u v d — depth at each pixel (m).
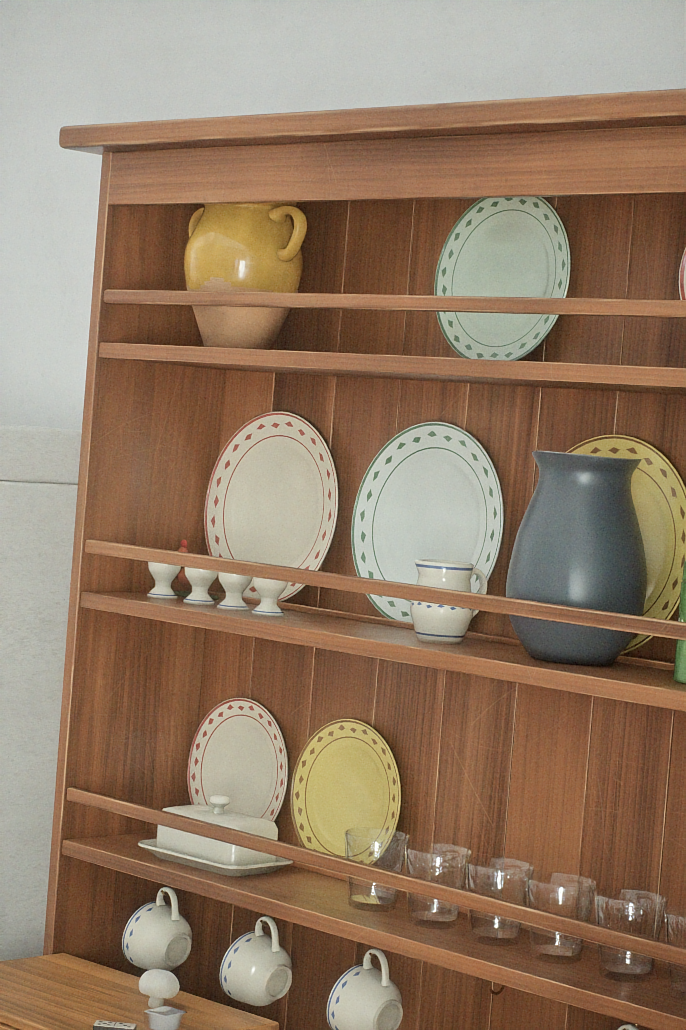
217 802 3.079
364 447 3.118
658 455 2.747
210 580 3.116
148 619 3.258
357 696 3.113
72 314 3.590
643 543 2.765
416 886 2.717
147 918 3.146
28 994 2.945
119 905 3.264
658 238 2.780
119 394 3.192
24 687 3.322
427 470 3.022
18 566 3.298
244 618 2.945
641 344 2.794
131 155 3.119
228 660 3.296
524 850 2.899
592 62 2.876
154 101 3.467
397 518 3.051
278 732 3.193
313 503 3.164
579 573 2.622
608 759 2.810
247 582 3.061
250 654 3.264
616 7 2.852
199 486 3.302
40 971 3.070
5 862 3.324
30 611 3.319
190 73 3.411
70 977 3.051
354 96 3.169
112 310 3.173
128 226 3.180
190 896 3.338
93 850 3.138
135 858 3.089
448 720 2.996
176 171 3.053
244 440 3.260
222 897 2.953
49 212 3.638
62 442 3.333
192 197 3.028
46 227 3.643
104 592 3.192
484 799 2.948
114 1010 2.900
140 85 3.491
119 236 3.171
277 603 3.155
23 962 3.113
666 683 2.530
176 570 3.165
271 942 3.022
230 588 3.060
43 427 3.457
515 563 2.672
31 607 3.319
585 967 2.648
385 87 3.127
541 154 2.610
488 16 3.000
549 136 2.603
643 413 2.788
